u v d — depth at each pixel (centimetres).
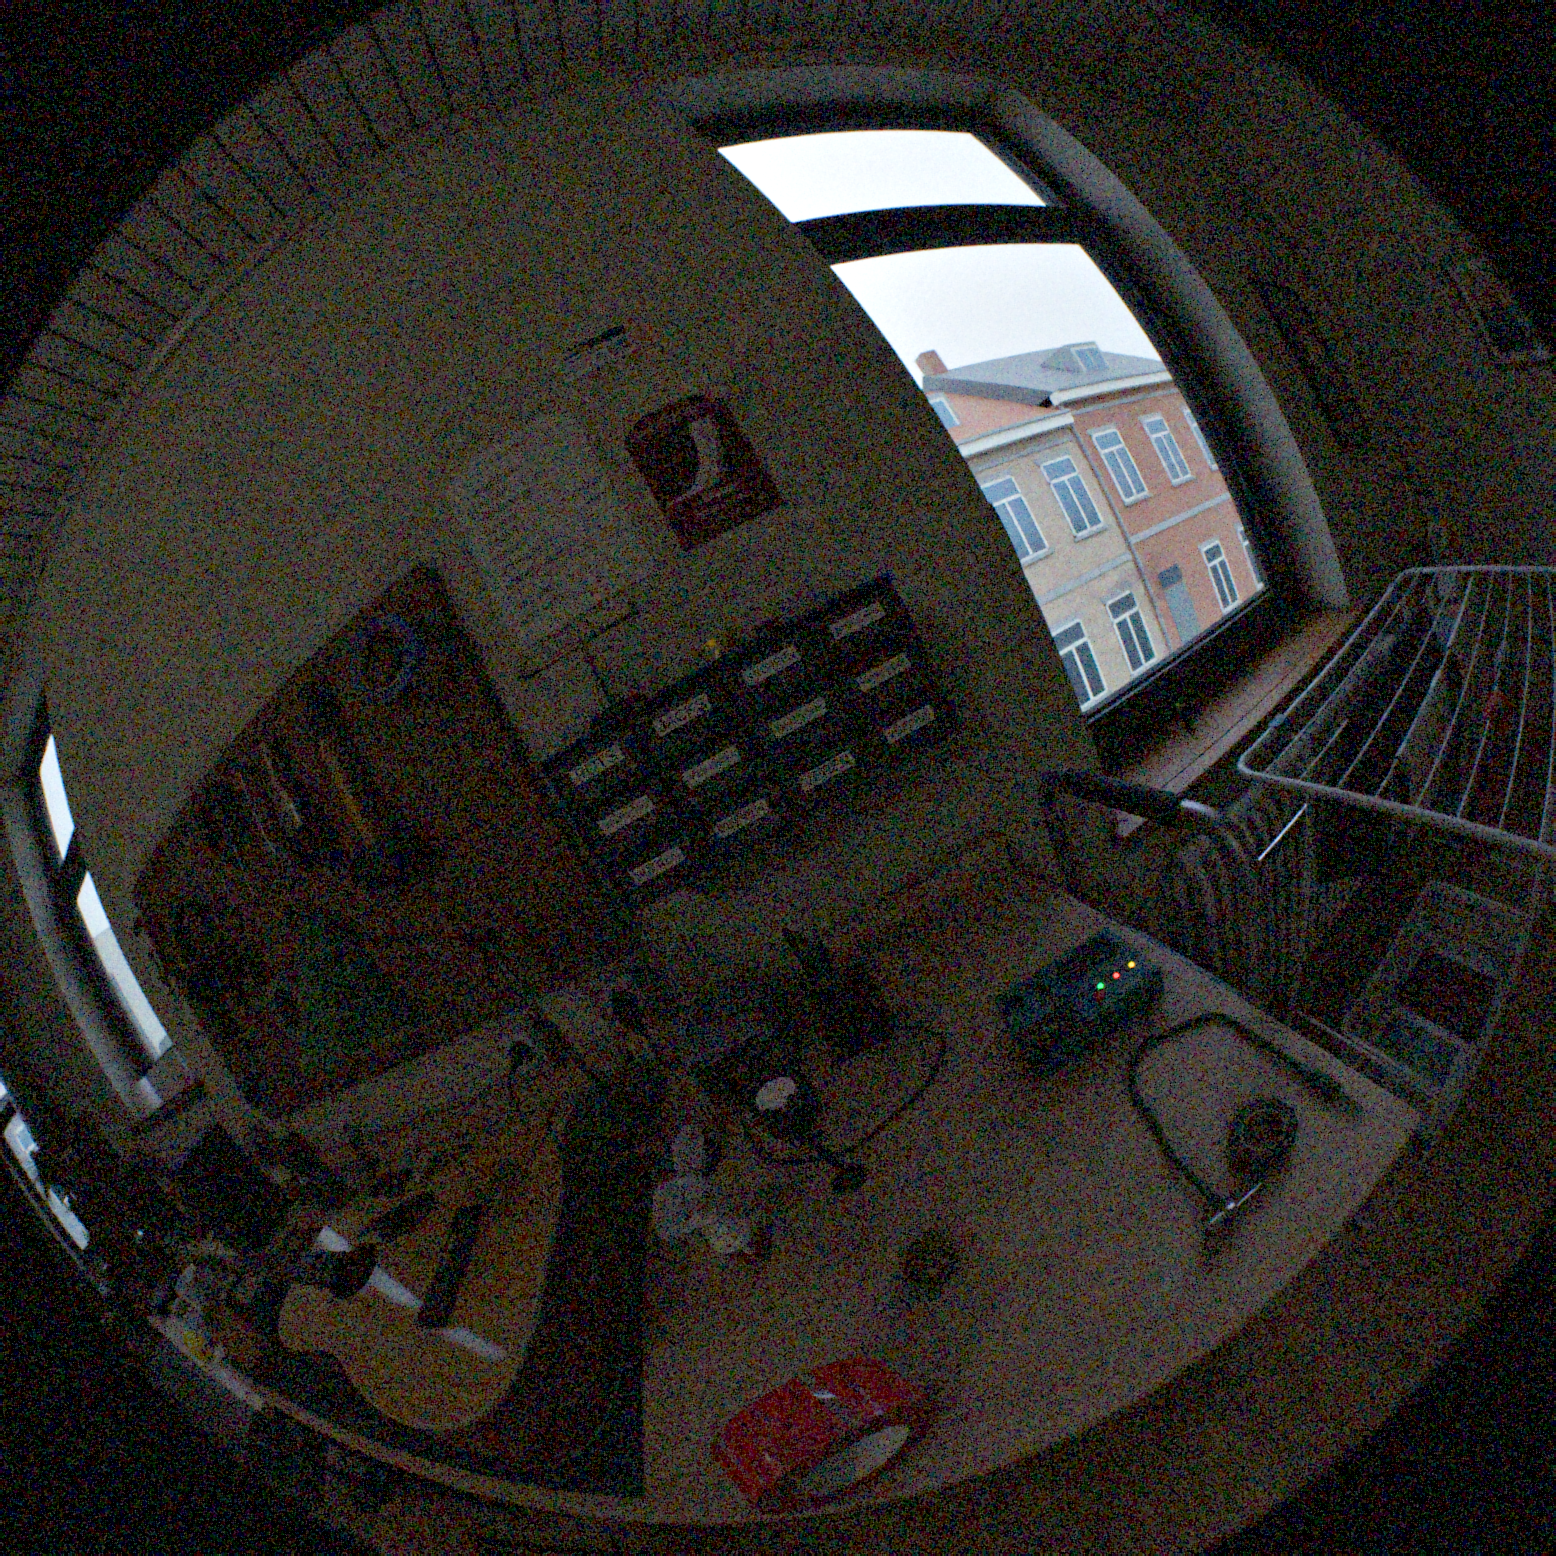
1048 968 47.5
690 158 50.9
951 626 71.7
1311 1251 12.0
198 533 49.3
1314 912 80.4
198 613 52.4
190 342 35.0
